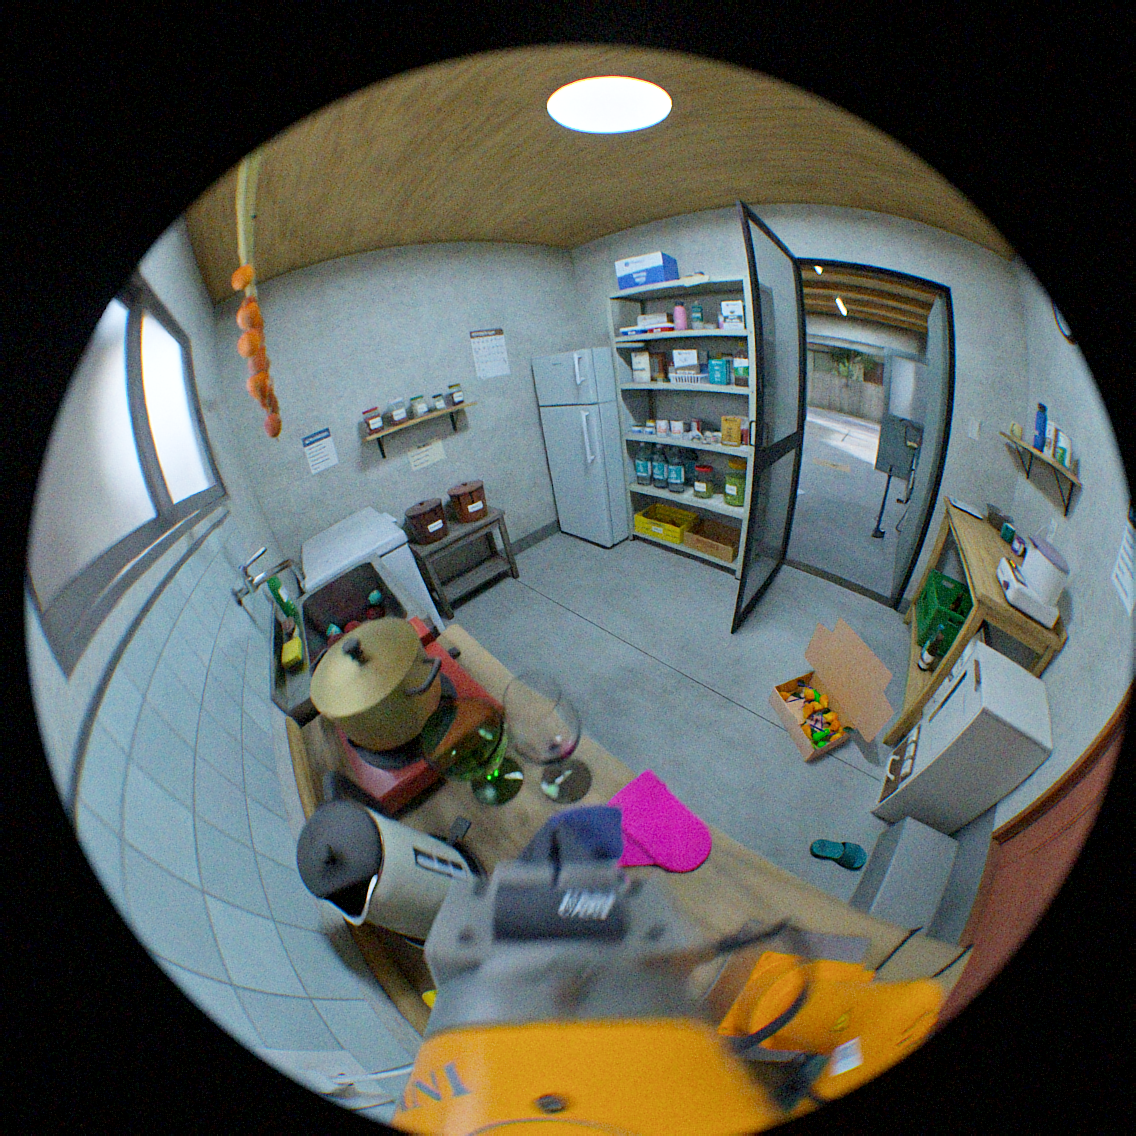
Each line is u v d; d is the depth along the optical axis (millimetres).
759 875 318
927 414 1340
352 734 409
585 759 511
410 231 941
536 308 1901
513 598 2265
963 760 487
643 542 2629
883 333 3079
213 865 118
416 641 473
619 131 362
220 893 99
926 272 440
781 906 273
